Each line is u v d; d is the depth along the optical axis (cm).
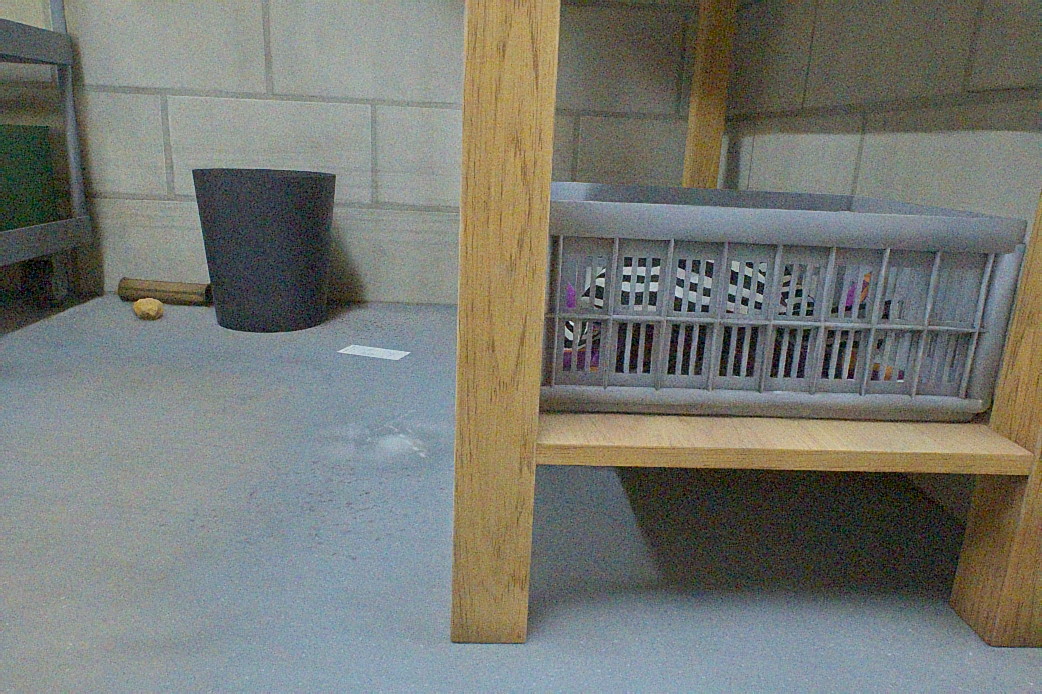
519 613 59.5
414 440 99.9
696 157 156.7
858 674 58.7
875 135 104.8
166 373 122.1
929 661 60.6
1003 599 61.5
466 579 58.5
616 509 83.6
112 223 171.9
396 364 132.8
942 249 59.6
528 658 58.7
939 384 63.4
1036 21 74.5
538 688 55.5
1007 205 78.1
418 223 175.3
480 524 57.3
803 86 129.0
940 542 79.7
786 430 60.8
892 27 101.2
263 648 58.4
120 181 169.6
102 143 167.2
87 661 56.1
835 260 60.1
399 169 171.8
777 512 84.7
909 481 94.2
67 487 82.6
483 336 53.4
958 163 86.3
